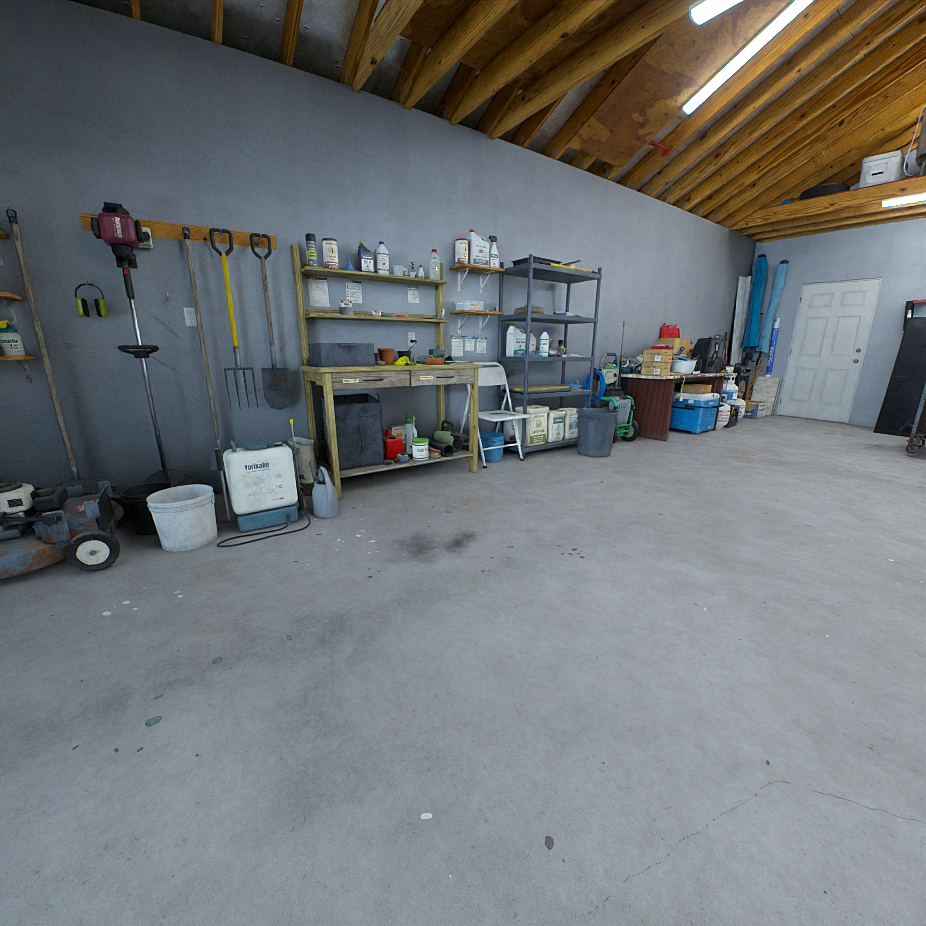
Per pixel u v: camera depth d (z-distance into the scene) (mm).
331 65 2695
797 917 677
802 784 910
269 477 2241
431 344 3532
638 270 4850
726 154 4275
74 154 2049
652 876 750
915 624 1455
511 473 3364
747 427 5498
